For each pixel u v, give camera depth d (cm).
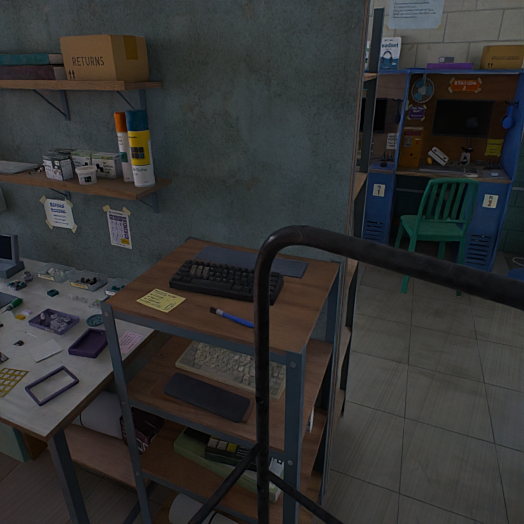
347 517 150.2
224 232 129.1
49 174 130.4
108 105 128.3
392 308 277.7
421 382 213.3
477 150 334.3
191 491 114.2
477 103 314.6
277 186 115.9
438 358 230.4
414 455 173.6
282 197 116.5
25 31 130.2
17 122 146.8
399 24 324.6
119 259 152.8
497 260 342.8
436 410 195.9
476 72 289.5
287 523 101.6
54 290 147.0
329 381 134.2
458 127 325.8
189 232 134.7
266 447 82.4
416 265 48.3
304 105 104.3
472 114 318.7
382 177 319.4
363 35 94.5
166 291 102.9
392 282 310.6
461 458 172.0
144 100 122.0
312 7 95.1
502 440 180.0
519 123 283.5
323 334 128.9
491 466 168.4
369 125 141.9
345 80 98.2
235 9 102.1
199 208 129.5
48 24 125.8
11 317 133.6
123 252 150.5
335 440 180.9
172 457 123.1
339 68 97.8
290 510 99.2
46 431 91.7
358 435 183.2
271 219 120.7
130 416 111.2
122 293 102.2
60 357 115.0
